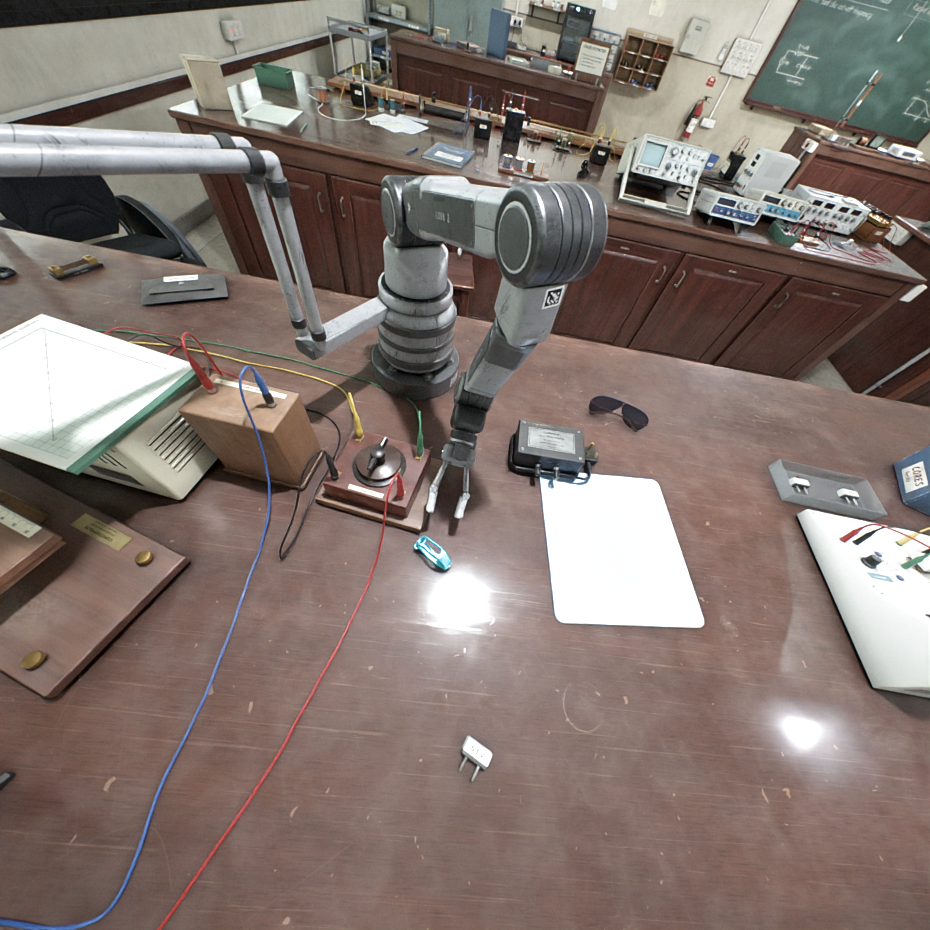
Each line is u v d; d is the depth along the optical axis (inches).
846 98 205.98
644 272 76.82
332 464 21.33
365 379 31.54
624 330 88.99
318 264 81.92
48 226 58.99
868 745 20.86
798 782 19.26
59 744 15.72
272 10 120.50
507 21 142.58
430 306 25.04
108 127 77.06
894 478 35.16
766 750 19.89
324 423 28.07
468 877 15.36
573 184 11.57
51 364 19.27
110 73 75.75
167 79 88.14
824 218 80.03
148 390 19.30
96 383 19.03
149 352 20.84
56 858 13.93
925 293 94.89
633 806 17.59
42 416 17.44
